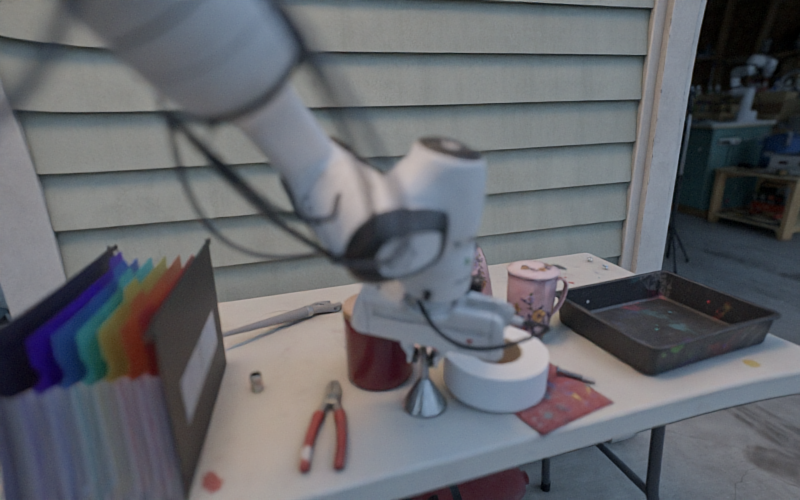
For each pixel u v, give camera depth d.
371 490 0.555
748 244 3.727
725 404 0.728
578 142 1.276
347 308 0.708
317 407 0.678
